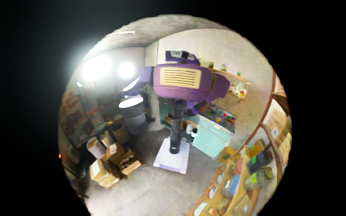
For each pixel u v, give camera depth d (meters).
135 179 1.015
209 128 1.141
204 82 0.449
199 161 1.406
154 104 1.982
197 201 0.736
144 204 0.694
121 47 0.761
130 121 1.526
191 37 0.606
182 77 0.428
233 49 0.351
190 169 1.273
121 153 1.045
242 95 0.756
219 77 0.384
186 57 0.402
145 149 1.544
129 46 0.931
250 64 0.329
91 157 1.008
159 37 0.824
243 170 0.404
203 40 0.554
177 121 0.797
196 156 1.498
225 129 0.915
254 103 0.700
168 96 0.598
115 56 0.924
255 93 0.593
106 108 1.900
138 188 0.899
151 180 1.058
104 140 1.009
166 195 0.880
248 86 0.645
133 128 1.678
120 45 0.608
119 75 1.609
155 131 2.007
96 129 0.902
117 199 0.600
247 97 0.770
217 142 1.138
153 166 1.271
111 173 0.708
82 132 1.043
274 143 0.145
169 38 0.834
